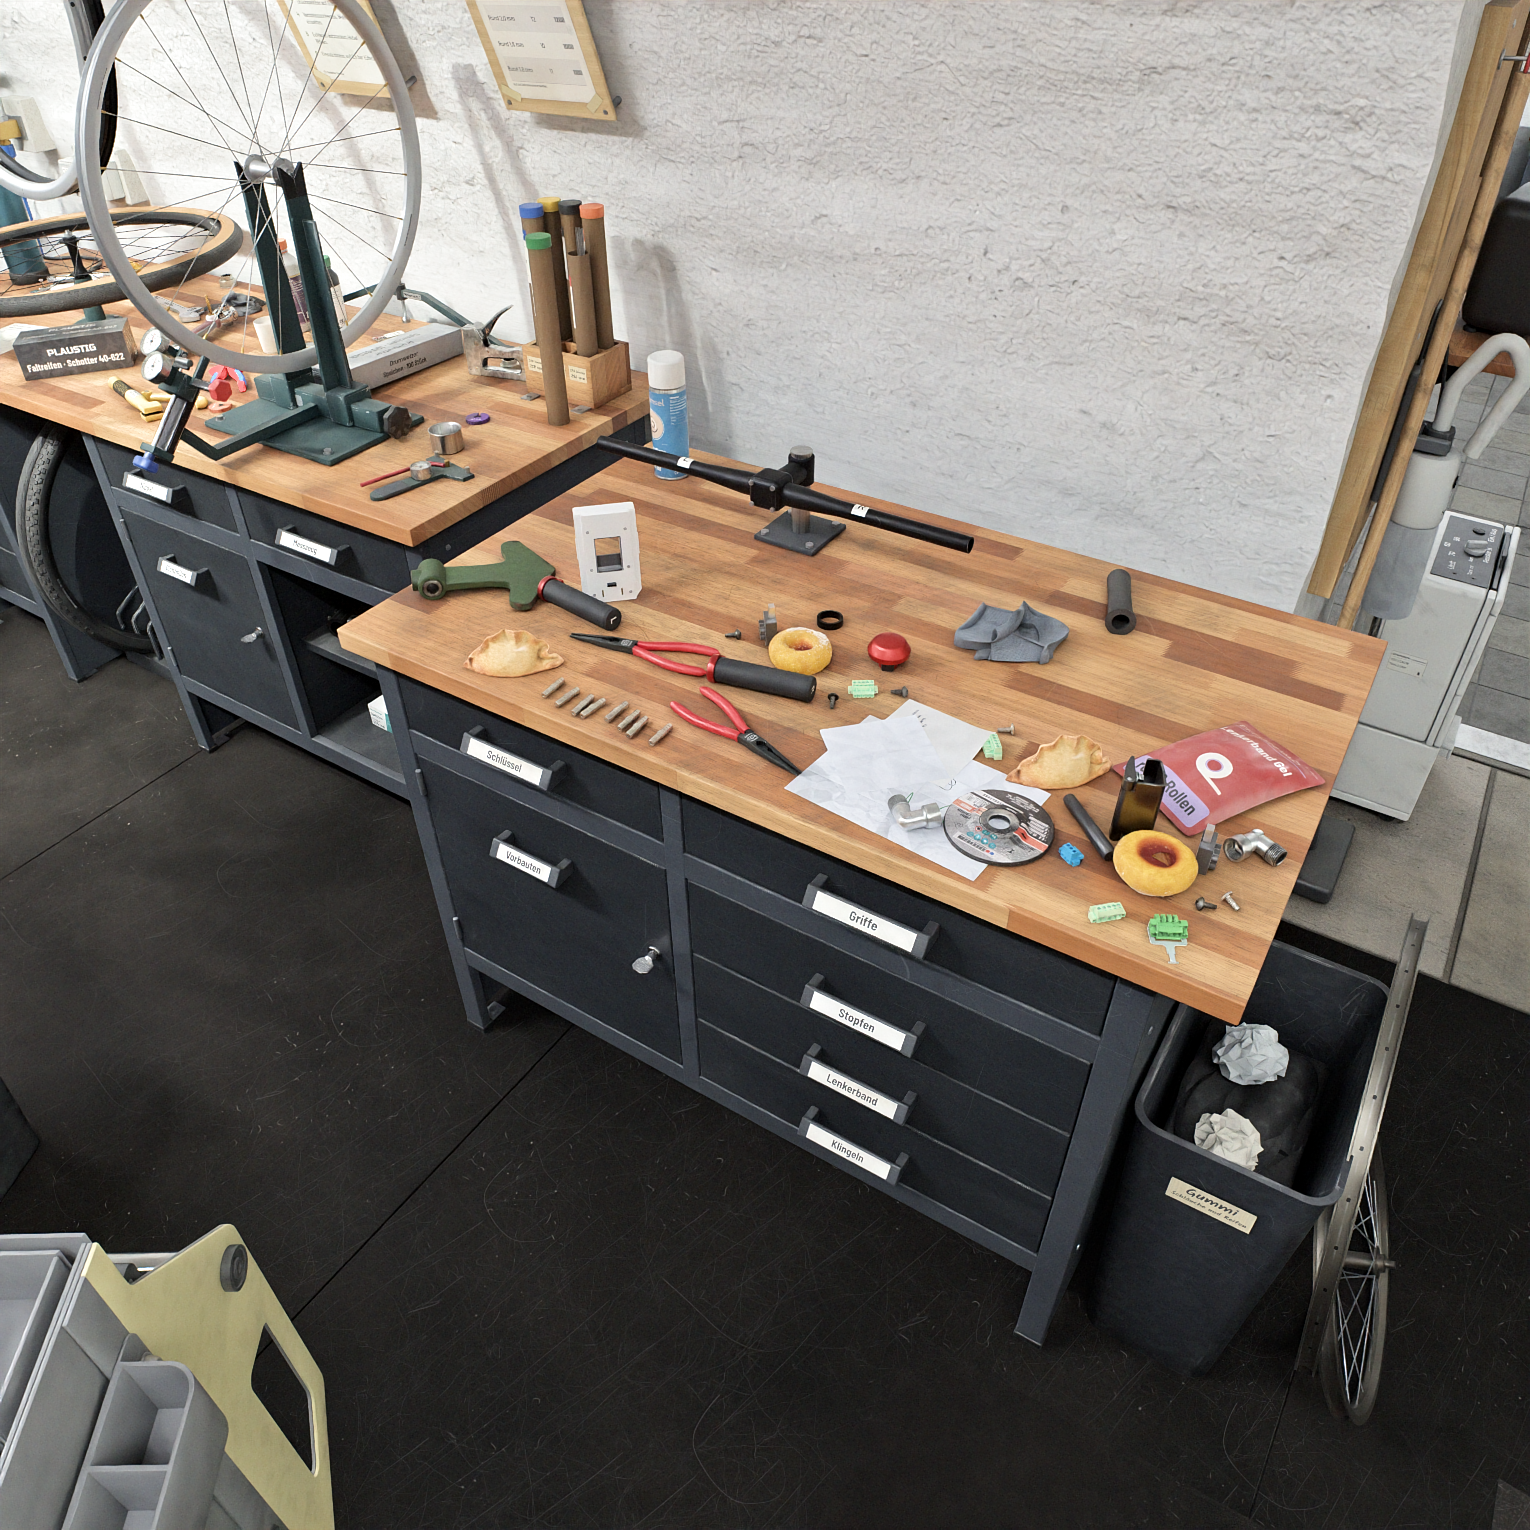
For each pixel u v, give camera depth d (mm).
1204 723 1376
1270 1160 1414
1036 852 1199
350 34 2024
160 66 2444
